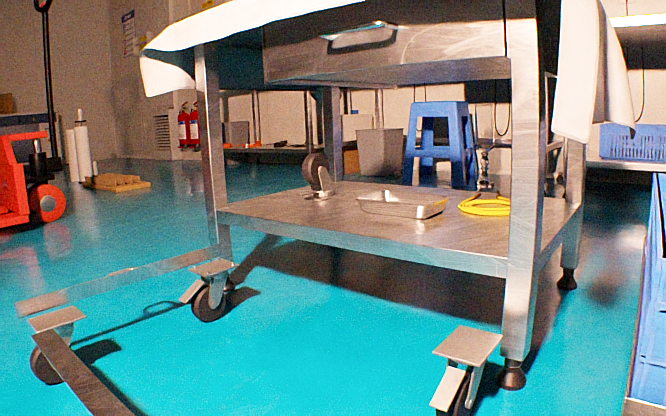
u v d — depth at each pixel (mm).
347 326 822
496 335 534
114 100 6182
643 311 503
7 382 616
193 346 761
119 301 968
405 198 918
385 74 818
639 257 1044
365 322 835
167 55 934
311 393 614
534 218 524
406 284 1013
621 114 806
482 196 981
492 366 644
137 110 5717
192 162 4577
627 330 690
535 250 533
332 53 688
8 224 1586
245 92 4176
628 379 360
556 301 848
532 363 637
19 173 1606
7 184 1728
